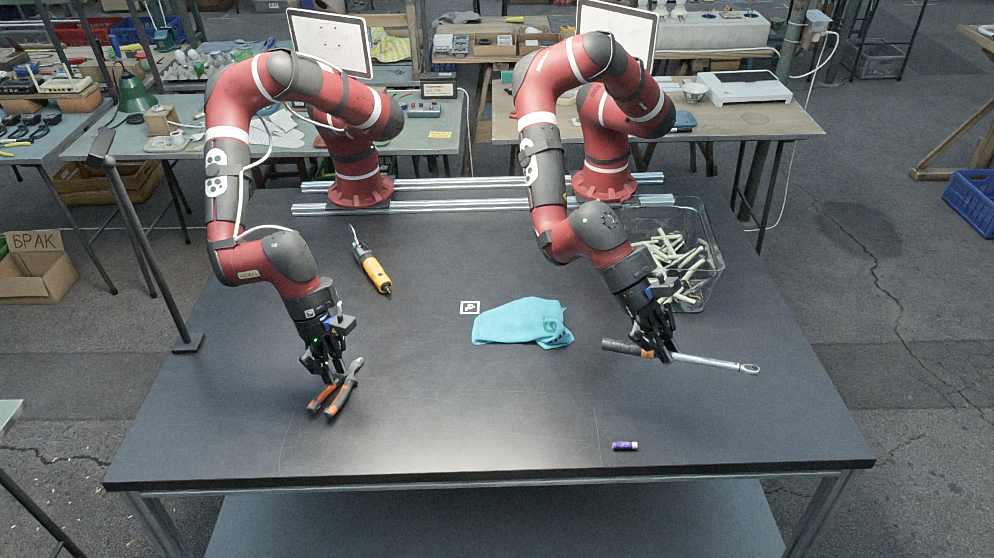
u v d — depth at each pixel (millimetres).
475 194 2091
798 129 2345
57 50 2673
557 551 1665
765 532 1697
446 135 2423
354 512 1764
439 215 1996
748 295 1669
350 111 1511
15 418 1416
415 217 1989
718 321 1593
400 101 2684
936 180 3548
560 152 1388
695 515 1739
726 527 1710
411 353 1524
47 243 2891
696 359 1245
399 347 1540
